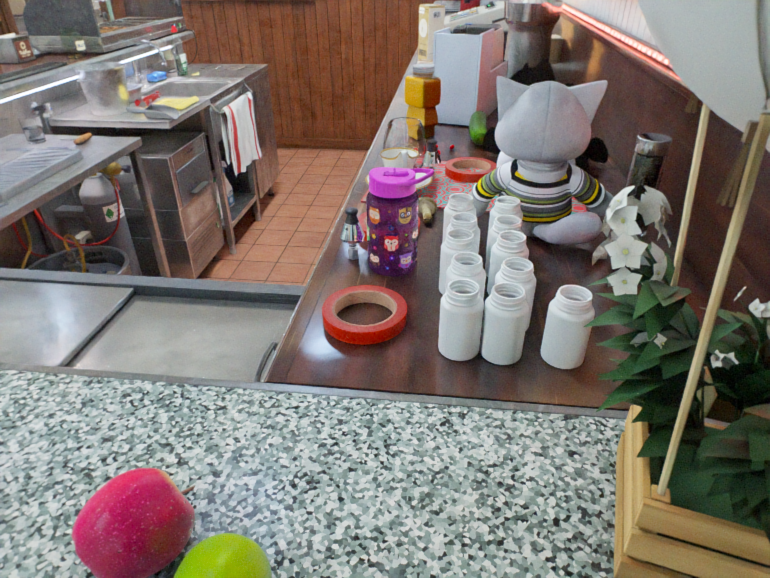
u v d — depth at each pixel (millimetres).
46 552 416
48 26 2496
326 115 4574
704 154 767
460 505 448
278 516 441
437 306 710
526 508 445
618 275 327
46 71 2171
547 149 755
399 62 4280
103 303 1121
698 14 206
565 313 568
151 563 369
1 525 437
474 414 536
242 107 2907
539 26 1668
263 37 4307
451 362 612
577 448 498
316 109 4558
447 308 585
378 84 4388
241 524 435
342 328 640
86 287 1176
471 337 596
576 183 814
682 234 378
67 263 2118
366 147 4670
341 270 793
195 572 331
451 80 1393
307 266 2948
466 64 1358
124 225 2406
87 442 510
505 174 834
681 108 854
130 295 1162
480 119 1325
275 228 3361
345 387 580
